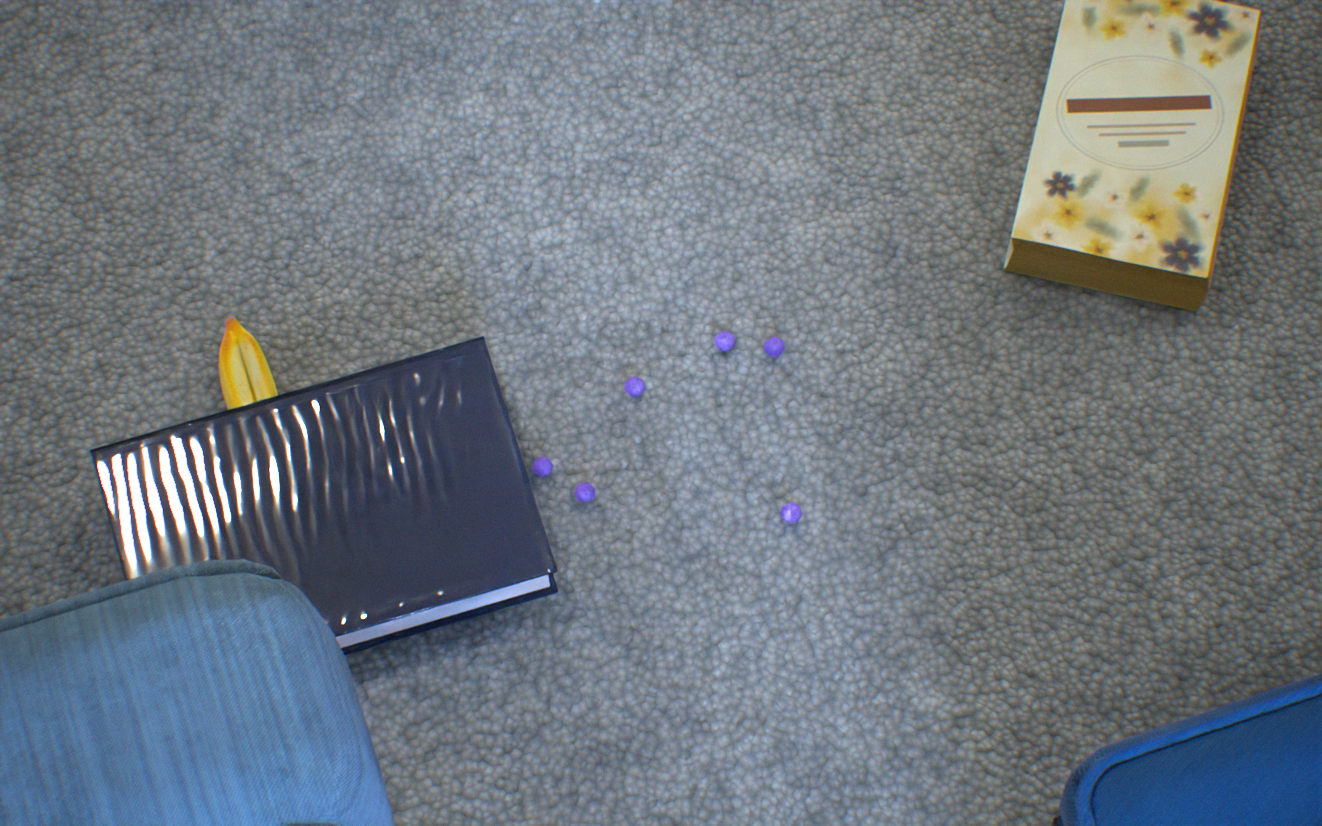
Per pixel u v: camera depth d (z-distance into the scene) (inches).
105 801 45.44
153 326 75.48
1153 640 71.64
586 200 76.64
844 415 74.13
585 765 70.72
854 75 77.93
